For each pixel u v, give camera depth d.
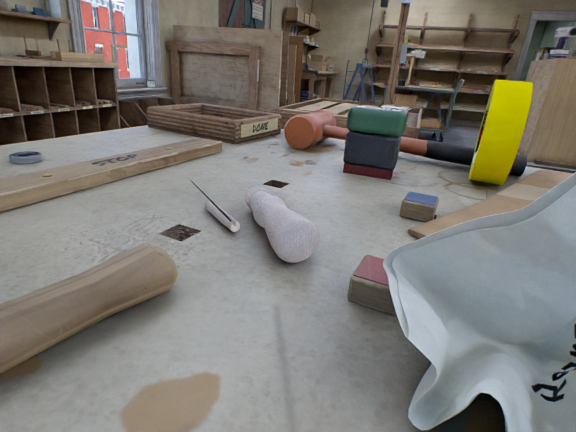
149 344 0.164
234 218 0.302
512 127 0.383
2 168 0.382
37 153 0.417
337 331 0.181
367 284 0.196
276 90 3.772
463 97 7.796
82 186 0.338
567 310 0.148
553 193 0.124
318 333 0.179
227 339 0.171
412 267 0.178
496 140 0.391
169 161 0.430
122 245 0.247
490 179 0.427
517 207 0.346
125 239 0.255
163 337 0.169
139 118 3.439
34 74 2.316
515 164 0.485
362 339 0.177
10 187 0.294
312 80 6.947
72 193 0.330
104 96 2.894
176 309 0.188
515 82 0.405
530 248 0.133
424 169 0.500
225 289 0.208
